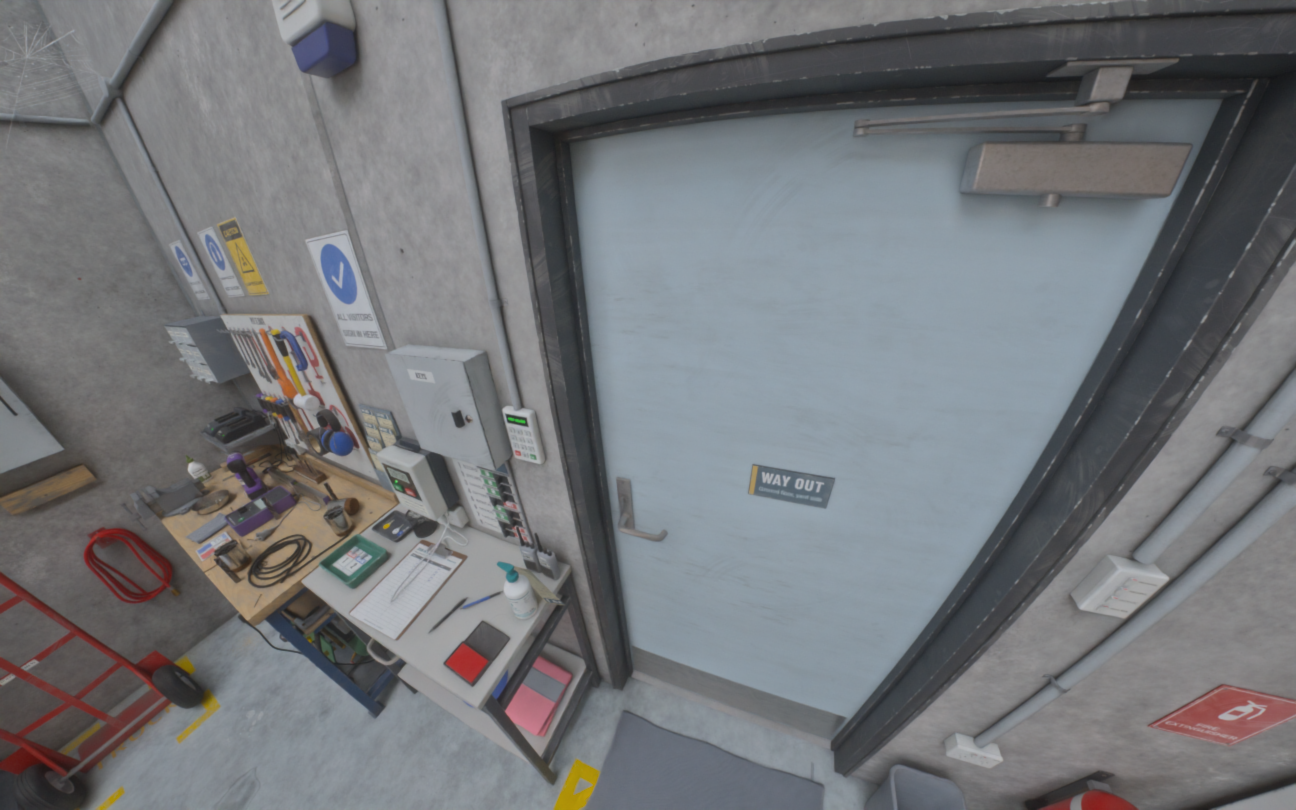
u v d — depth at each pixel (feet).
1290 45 0.672
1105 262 1.290
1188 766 1.882
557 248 2.124
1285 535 1.165
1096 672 1.863
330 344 3.543
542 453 2.860
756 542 2.905
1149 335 1.225
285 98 2.225
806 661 3.444
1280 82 0.785
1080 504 1.486
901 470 2.135
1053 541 1.618
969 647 2.153
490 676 2.616
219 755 3.965
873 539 2.451
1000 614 1.942
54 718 3.773
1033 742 2.362
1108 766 2.173
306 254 2.991
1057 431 1.642
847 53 1.126
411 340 2.921
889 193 1.528
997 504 1.972
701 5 1.225
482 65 1.642
